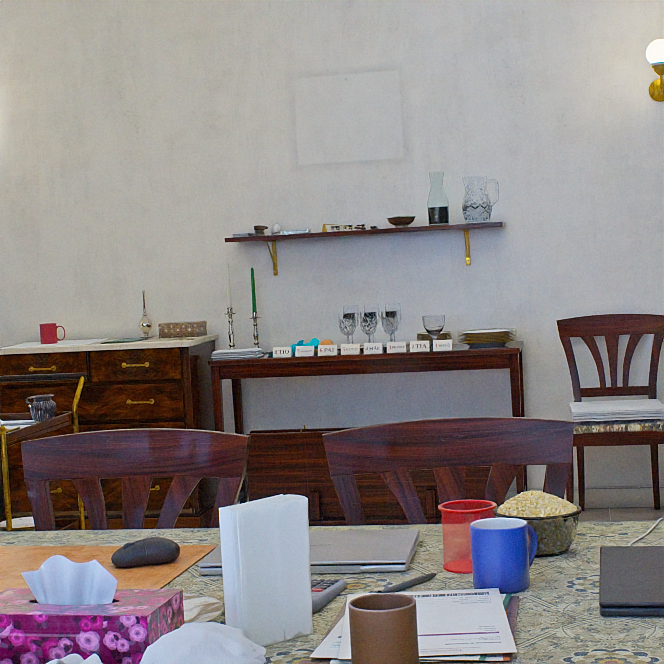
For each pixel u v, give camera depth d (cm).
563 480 260.2
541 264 623.6
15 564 220.6
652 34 607.7
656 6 606.5
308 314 645.6
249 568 165.6
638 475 621.8
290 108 640.6
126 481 274.7
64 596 160.8
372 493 615.9
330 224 621.9
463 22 622.9
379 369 598.8
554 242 621.8
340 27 633.6
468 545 217.8
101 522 272.7
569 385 624.9
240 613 165.0
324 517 623.6
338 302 642.5
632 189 613.8
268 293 648.5
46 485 276.2
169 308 658.2
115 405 616.2
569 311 622.6
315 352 607.8
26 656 156.5
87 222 663.1
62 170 663.7
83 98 659.3
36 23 661.2
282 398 650.7
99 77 657.0
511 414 630.7
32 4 660.9
